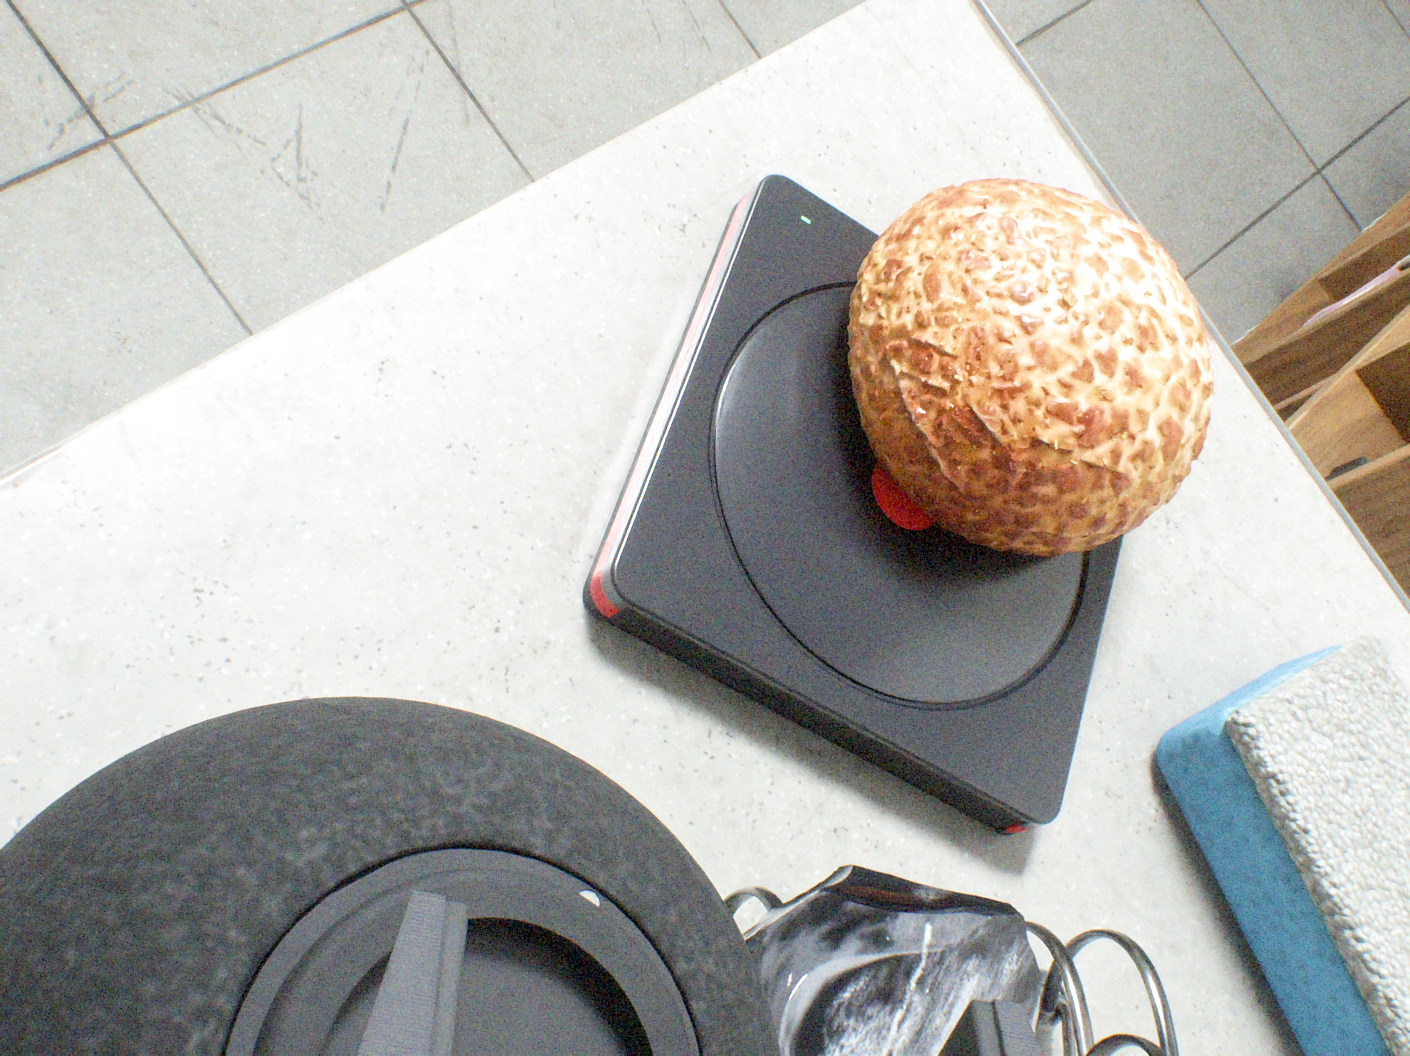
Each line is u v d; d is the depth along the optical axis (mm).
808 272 511
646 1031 272
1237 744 506
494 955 272
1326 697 519
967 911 379
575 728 454
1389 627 604
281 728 291
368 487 448
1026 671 504
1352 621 596
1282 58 2160
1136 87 2021
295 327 453
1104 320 474
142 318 1395
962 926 376
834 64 566
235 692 417
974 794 487
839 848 479
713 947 291
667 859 296
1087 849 517
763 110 547
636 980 274
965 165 579
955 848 496
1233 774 511
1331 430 1117
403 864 270
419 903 145
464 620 449
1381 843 511
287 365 448
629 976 274
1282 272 2038
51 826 290
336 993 253
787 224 513
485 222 488
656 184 519
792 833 473
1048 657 510
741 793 470
